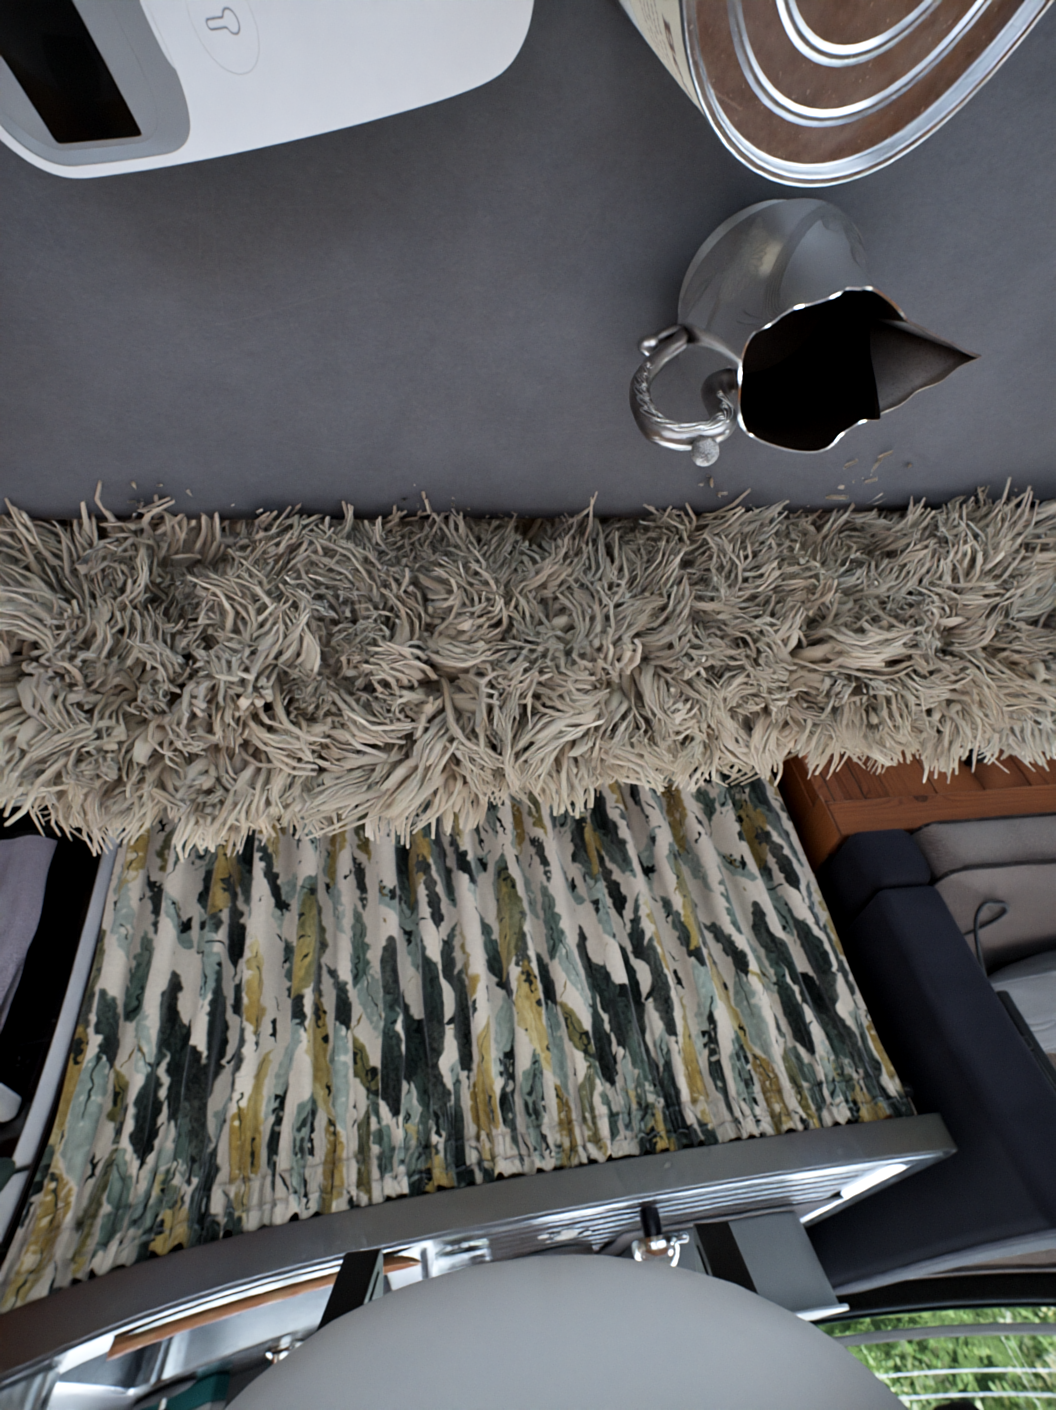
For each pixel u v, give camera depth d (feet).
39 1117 3.358
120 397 0.954
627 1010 3.535
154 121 0.680
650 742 1.243
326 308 0.913
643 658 1.223
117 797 1.143
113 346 0.913
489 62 0.726
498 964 3.739
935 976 3.603
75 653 1.076
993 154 0.928
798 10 0.519
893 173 0.915
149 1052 3.251
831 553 1.291
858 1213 4.298
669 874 4.015
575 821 4.201
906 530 1.249
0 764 1.039
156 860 3.920
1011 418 1.188
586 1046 3.437
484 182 0.848
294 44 0.677
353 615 1.141
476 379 1.003
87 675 1.058
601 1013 3.616
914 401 1.136
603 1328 0.194
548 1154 3.166
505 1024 3.557
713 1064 3.482
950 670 1.280
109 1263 2.864
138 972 3.563
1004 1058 3.397
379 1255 0.311
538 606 1.184
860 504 1.265
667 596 1.226
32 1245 2.901
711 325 0.879
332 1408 0.188
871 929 3.947
